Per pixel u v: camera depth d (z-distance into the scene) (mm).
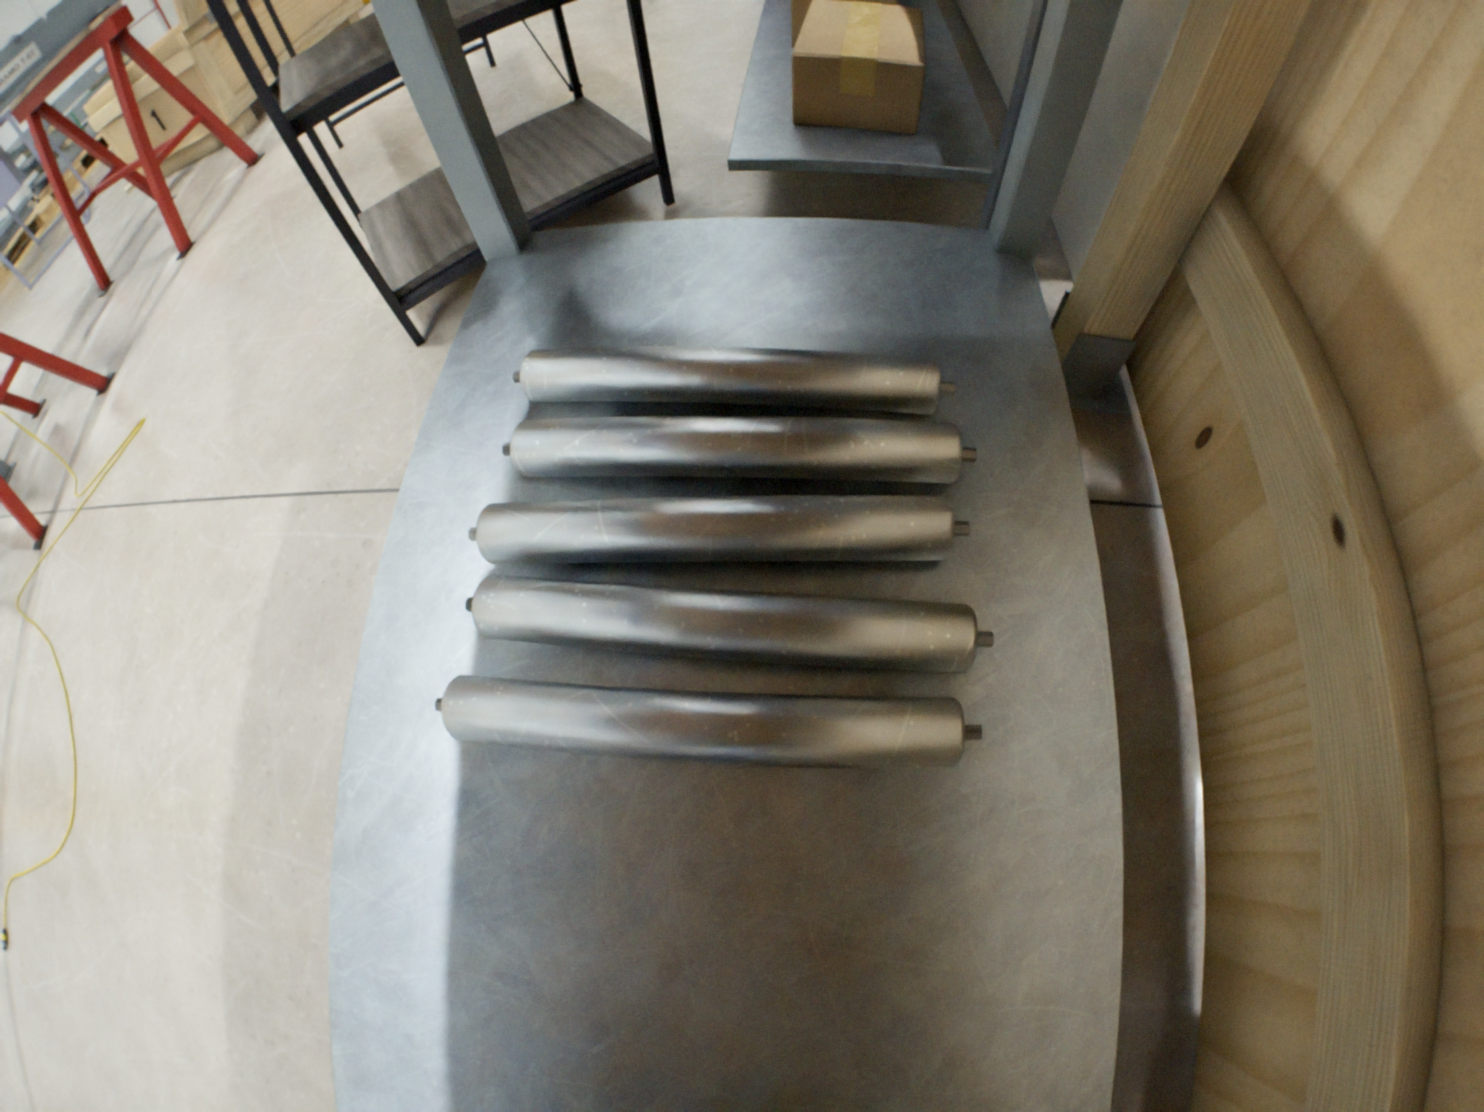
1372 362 341
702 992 381
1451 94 188
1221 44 313
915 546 461
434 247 768
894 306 599
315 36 1373
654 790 434
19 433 848
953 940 394
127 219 1207
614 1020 370
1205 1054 452
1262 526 502
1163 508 694
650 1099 348
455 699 406
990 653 471
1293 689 447
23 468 797
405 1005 362
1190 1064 477
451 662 466
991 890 407
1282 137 384
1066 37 382
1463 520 266
